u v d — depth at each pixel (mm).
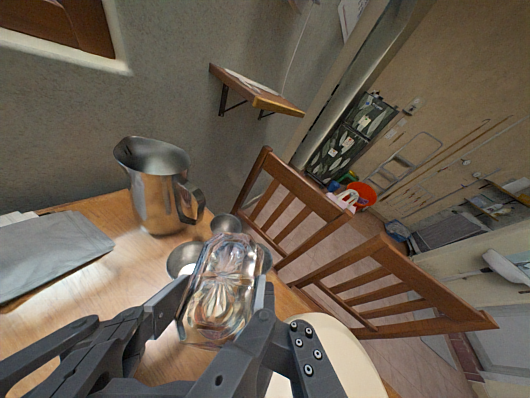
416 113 2162
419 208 2651
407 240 2682
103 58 234
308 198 491
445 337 1561
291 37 459
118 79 245
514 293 1453
